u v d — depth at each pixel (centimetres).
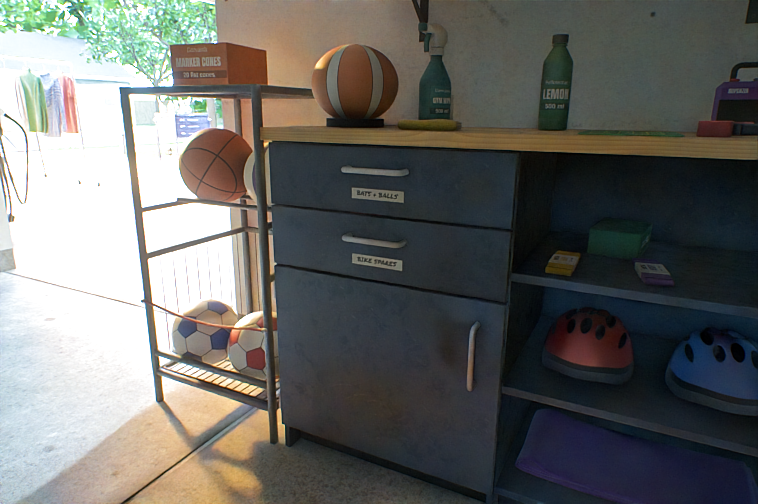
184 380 160.7
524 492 116.7
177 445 147.3
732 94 103.2
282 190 124.7
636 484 118.2
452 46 146.4
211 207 516.1
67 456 142.2
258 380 146.2
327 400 133.7
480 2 140.3
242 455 143.4
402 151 107.9
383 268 116.6
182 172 155.5
